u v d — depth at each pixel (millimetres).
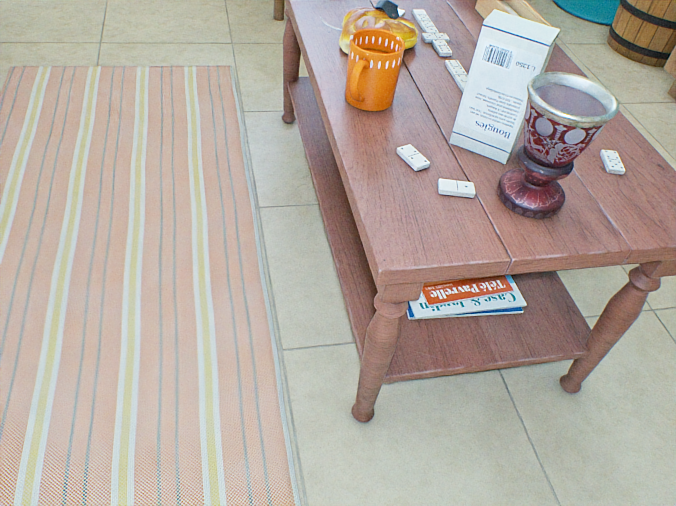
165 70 1736
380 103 893
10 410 955
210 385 1024
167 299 1146
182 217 1310
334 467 948
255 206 1365
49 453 913
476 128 828
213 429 968
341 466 950
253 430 974
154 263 1207
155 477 904
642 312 1256
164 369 1037
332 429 994
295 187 1428
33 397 975
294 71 1498
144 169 1411
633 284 881
